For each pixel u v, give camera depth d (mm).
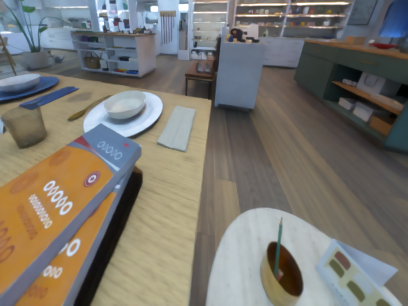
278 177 940
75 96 595
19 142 361
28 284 135
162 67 3346
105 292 162
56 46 5158
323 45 1880
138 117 463
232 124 1442
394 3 2464
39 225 161
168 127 422
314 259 360
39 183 204
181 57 4086
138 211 233
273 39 3336
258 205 790
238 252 368
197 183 276
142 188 266
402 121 1050
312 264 352
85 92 632
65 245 163
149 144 364
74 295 142
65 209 175
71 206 178
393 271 272
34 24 5640
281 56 3396
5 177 279
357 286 276
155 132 405
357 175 964
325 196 839
